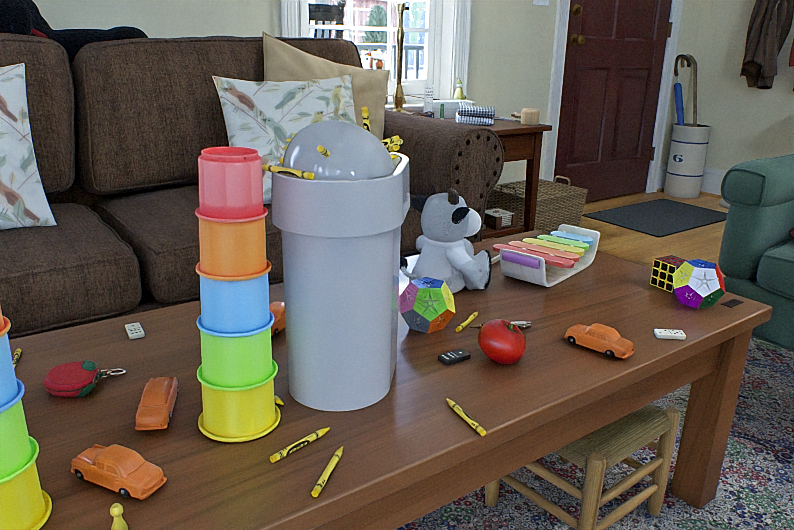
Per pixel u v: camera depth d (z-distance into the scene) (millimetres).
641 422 1246
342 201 760
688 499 1372
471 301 1237
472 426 830
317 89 1981
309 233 774
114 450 705
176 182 2012
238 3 2416
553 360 1015
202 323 772
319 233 771
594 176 3943
